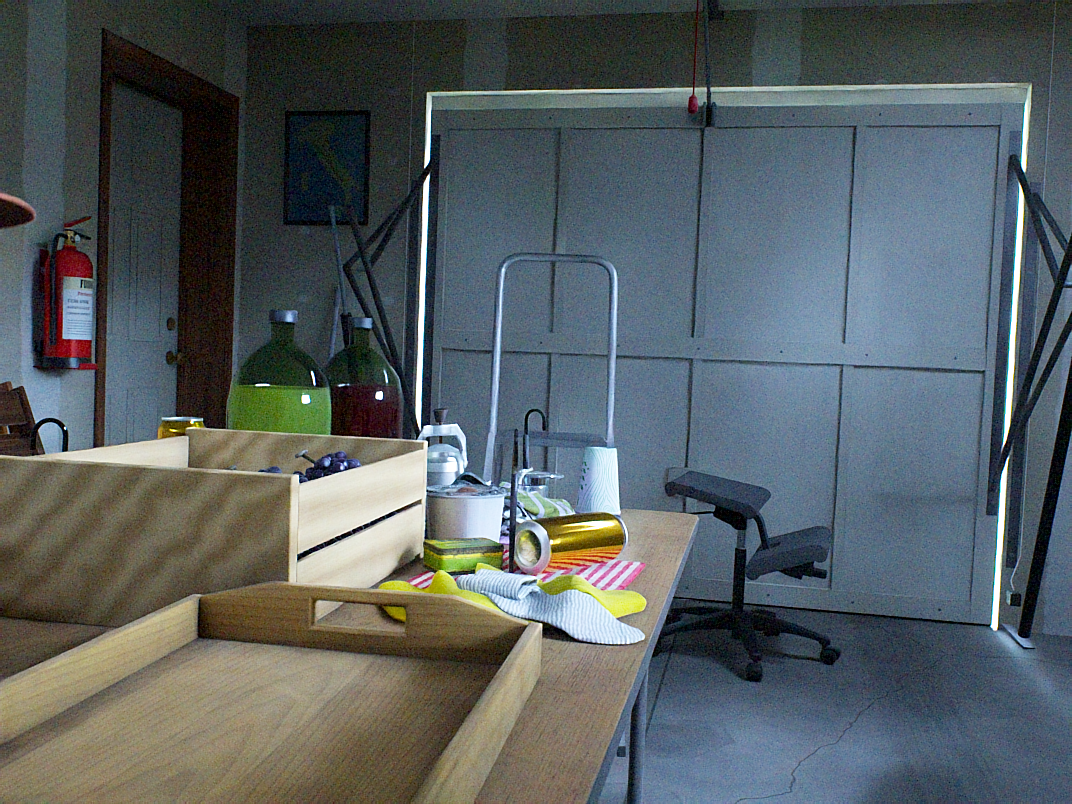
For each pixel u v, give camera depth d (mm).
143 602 921
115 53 3679
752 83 4121
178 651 836
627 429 4325
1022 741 2789
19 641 875
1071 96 3869
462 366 4472
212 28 4297
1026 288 3926
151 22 3873
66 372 3499
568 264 4352
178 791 576
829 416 4145
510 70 4334
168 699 723
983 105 3952
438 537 1333
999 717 2977
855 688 3196
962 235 4008
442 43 4393
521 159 4378
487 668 825
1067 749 2741
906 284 4060
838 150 4096
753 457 4217
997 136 3966
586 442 2766
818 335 4141
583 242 4334
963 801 2382
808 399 4160
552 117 4319
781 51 4091
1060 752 2717
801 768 2541
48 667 675
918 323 4057
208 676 777
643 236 4278
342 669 807
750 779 2462
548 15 4282
